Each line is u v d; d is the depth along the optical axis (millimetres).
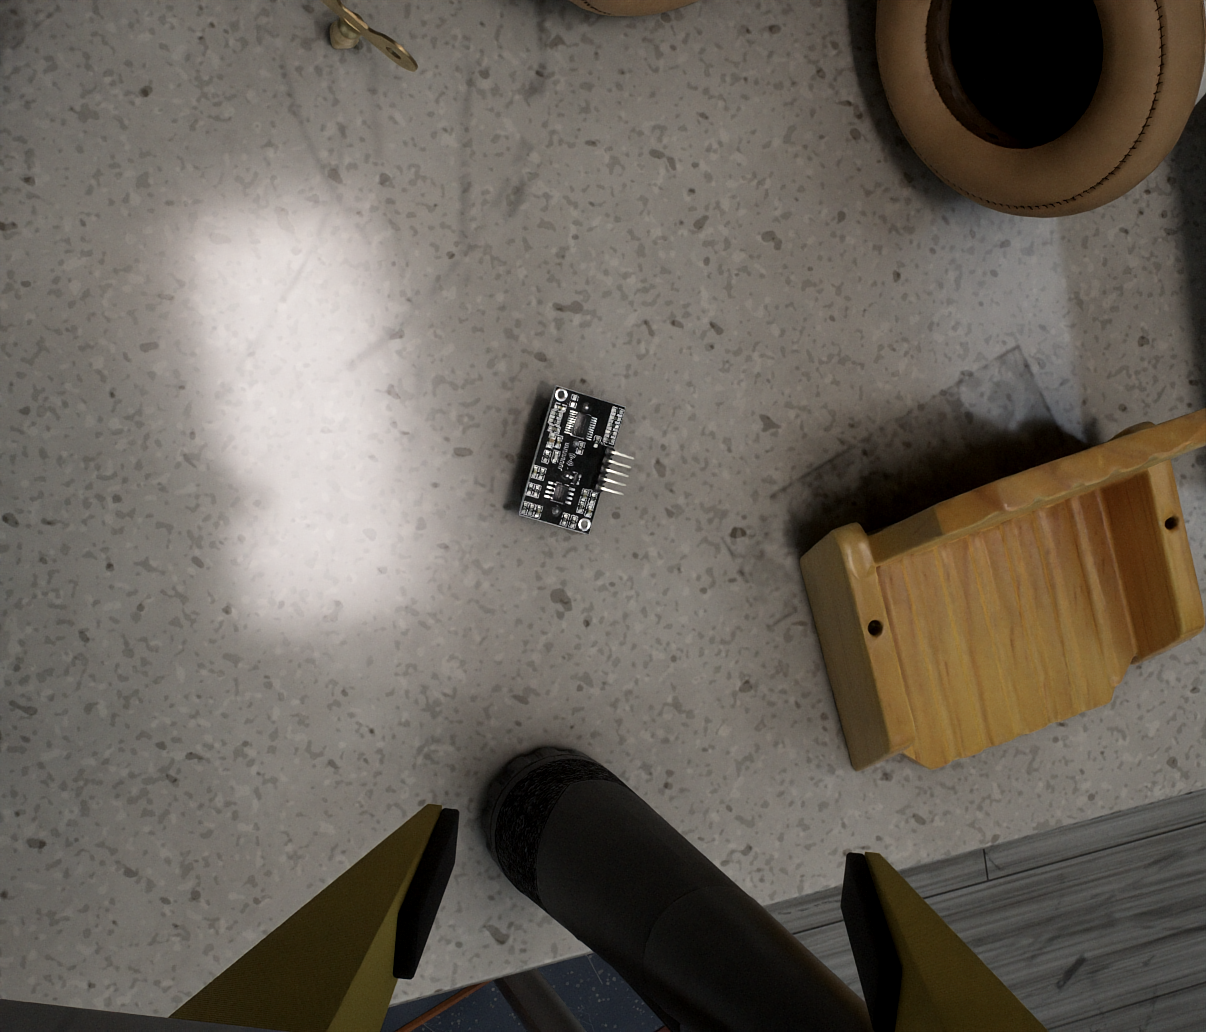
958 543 512
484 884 488
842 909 191
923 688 512
